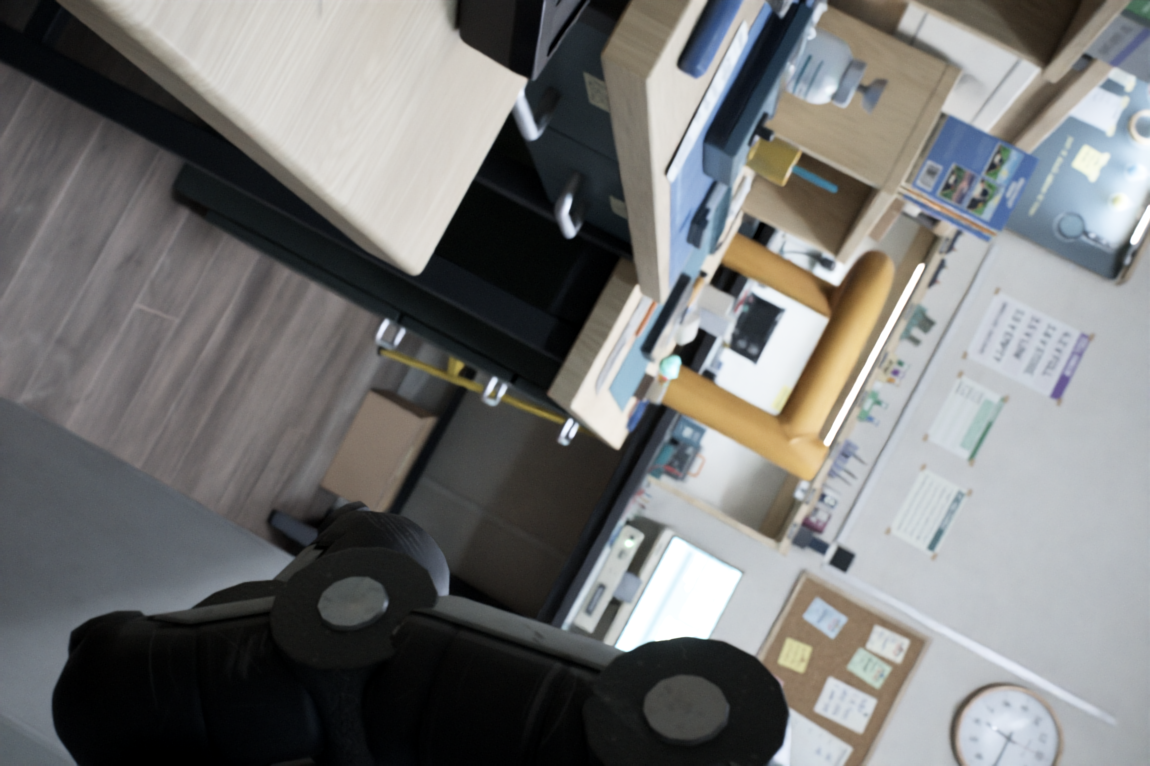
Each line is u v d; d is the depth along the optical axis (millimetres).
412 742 128
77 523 1709
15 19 1559
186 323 2453
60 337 2039
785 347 4204
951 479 4135
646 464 3506
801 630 4120
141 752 132
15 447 1797
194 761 133
